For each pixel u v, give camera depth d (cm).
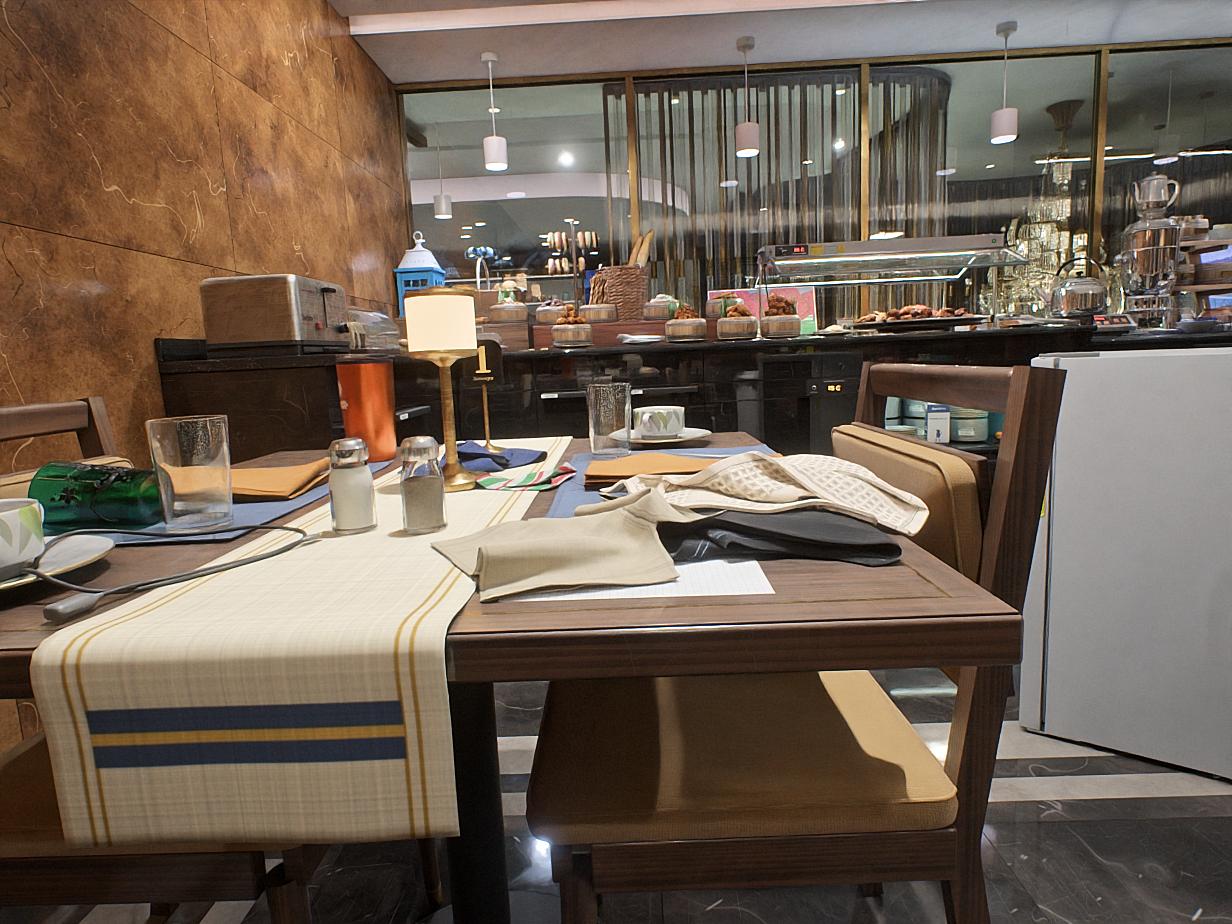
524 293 347.6
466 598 43.7
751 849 65.5
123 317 157.3
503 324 313.4
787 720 76.7
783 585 43.9
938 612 38.4
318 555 55.7
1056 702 148.9
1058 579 145.6
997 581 63.0
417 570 50.4
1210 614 131.1
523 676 38.8
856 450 88.1
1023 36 334.1
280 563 53.9
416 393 238.3
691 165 376.4
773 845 65.4
